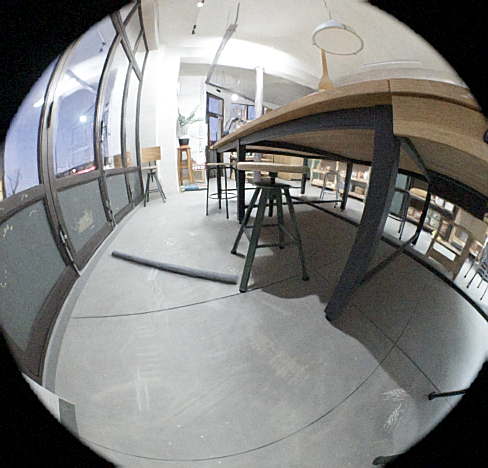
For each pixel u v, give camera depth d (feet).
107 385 0.678
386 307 1.767
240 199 4.293
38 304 0.611
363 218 1.163
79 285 1.728
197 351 1.397
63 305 1.159
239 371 1.227
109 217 3.569
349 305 1.948
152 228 4.340
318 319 1.800
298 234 2.283
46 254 1.031
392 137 0.694
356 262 1.296
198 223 4.689
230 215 5.362
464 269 1.879
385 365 0.975
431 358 0.668
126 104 3.593
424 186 5.100
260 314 1.923
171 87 5.770
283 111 1.512
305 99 1.145
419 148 0.642
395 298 1.883
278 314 1.918
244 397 0.967
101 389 0.590
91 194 2.610
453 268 1.544
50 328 0.668
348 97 0.759
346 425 0.510
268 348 1.479
